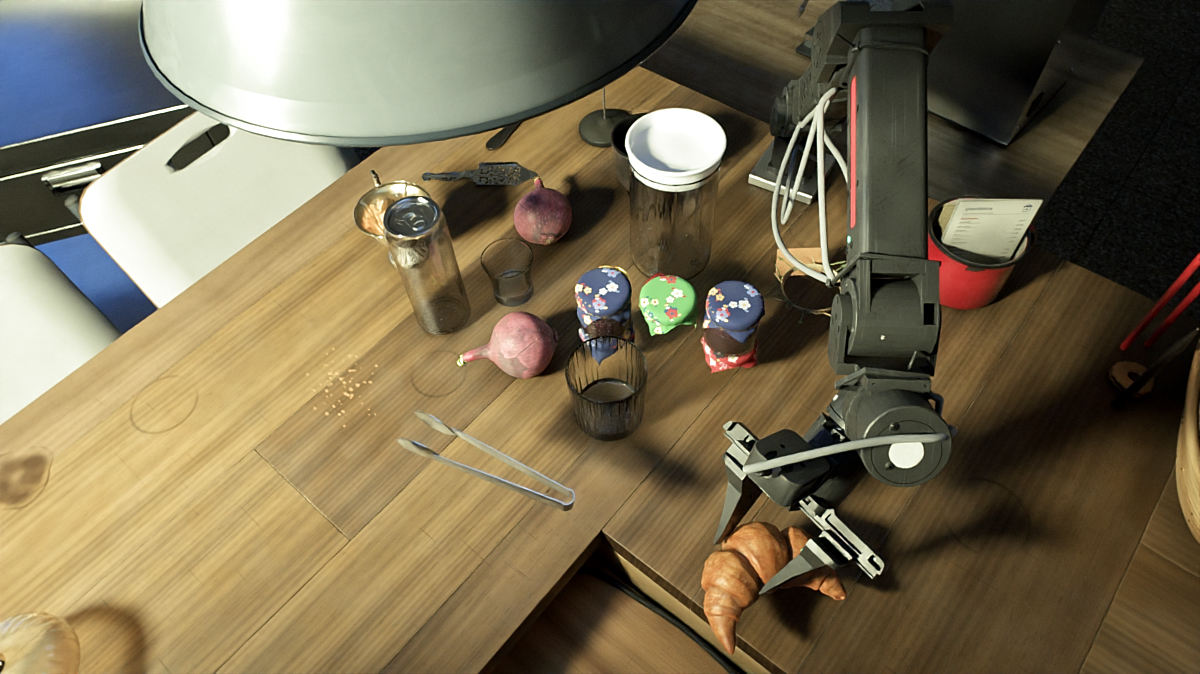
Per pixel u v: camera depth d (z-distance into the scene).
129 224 1.112
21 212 1.536
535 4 0.329
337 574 0.766
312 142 0.345
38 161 1.446
